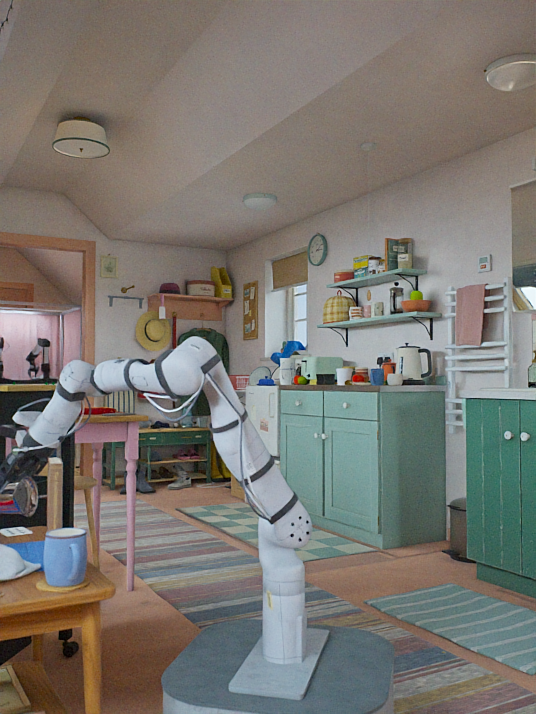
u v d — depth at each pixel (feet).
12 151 15.306
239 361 20.816
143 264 20.521
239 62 10.506
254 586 9.873
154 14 9.977
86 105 13.261
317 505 13.874
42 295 27.972
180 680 4.537
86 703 4.253
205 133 12.598
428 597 9.335
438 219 13.206
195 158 13.503
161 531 13.492
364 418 12.531
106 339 19.907
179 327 21.008
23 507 5.215
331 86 9.698
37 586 4.227
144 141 14.234
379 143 12.007
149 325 20.135
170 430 19.523
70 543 4.214
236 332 21.041
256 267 19.938
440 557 11.576
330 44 9.112
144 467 20.329
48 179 18.114
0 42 8.460
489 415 9.935
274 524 4.686
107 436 9.598
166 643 7.758
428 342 13.388
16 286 27.444
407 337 13.944
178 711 4.310
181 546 12.259
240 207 16.419
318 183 14.427
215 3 9.684
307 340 18.718
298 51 9.567
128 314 20.248
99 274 19.872
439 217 13.182
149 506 16.185
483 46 8.542
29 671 5.642
